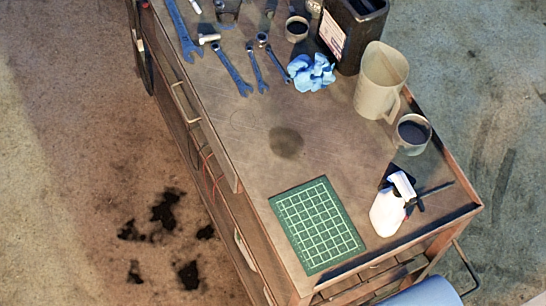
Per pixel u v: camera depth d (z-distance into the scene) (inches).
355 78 85.92
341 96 84.62
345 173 79.56
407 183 67.59
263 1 91.62
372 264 73.90
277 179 79.11
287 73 86.14
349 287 88.13
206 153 97.37
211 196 109.98
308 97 84.48
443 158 80.61
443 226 74.93
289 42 88.43
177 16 89.69
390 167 76.93
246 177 79.19
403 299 77.15
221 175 95.75
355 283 88.35
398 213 70.84
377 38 80.98
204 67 86.41
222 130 82.12
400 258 90.03
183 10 90.72
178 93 102.09
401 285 102.66
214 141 84.01
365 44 80.65
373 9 77.06
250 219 92.63
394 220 71.38
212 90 84.79
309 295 72.83
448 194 78.33
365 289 88.83
